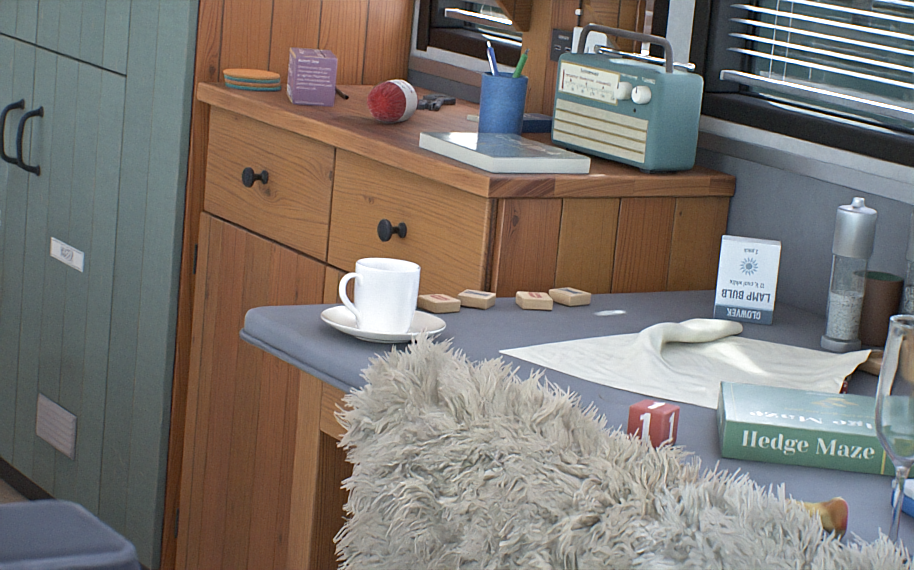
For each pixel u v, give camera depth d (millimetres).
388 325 2727
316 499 2839
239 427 3723
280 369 3600
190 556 3887
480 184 3079
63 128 4241
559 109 3348
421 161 3204
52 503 1253
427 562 2226
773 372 2755
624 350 2781
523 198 3111
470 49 3870
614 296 3125
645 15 3452
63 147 4243
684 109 3205
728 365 2770
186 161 3845
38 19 4329
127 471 4038
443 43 3941
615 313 3016
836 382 2667
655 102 3181
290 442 3578
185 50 3805
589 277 3194
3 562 1152
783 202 3201
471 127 3534
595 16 3416
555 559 2056
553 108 3633
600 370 2684
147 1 3923
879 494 2276
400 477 2251
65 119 4232
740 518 1889
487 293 2987
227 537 3769
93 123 4126
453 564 2198
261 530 3667
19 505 1243
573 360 2722
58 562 1161
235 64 3852
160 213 3900
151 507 3958
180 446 3946
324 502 2846
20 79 4411
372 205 3351
